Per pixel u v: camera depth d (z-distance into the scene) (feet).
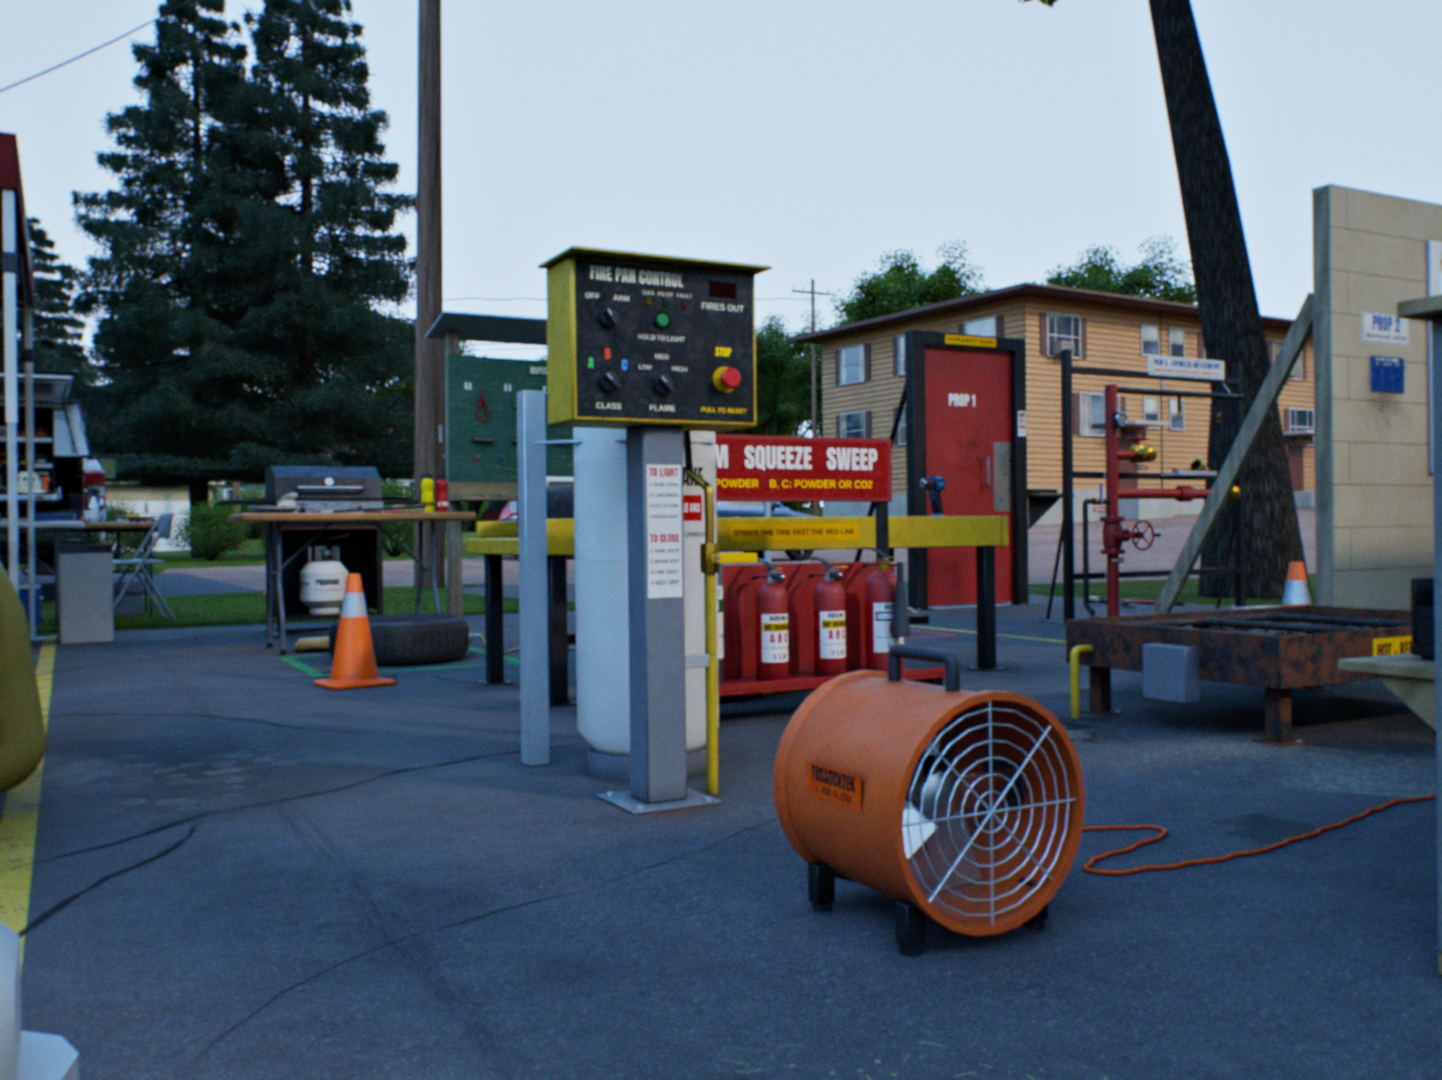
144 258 117.337
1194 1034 4.906
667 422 9.078
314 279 121.788
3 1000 1.138
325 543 27.455
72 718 13.928
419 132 44.838
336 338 125.595
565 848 7.920
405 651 18.940
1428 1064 4.609
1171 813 8.677
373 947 6.062
